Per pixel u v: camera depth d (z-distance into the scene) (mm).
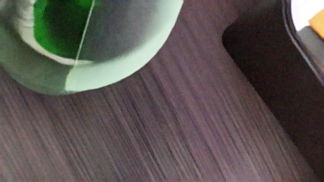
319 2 276
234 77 399
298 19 269
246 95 401
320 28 57
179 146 388
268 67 346
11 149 360
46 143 366
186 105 390
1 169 358
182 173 388
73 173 370
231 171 397
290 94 344
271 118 405
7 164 359
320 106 316
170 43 388
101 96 376
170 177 386
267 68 349
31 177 363
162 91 386
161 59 386
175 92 388
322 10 60
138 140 381
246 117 400
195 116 391
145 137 382
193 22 393
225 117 397
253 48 347
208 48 395
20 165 361
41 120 366
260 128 403
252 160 401
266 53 333
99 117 375
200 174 391
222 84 397
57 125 368
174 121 387
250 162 400
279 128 407
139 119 382
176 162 387
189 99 391
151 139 383
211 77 395
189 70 391
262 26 317
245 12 397
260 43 331
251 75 385
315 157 383
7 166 359
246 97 401
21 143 362
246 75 394
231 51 387
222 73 397
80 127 372
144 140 382
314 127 346
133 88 381
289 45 277
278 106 379
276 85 355
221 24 398
